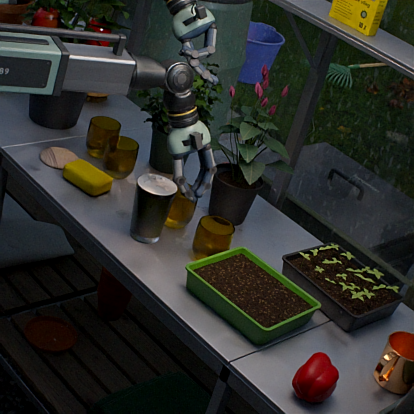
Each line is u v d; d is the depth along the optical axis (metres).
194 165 2.161
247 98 4.994
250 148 1.830
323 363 1.455
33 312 2.363
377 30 1.761
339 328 1.690
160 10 2.553
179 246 1.807
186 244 1.821
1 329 2.233
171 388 2.140
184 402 2.108
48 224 2.616
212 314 1.624
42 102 2.094
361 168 2.640
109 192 1.930
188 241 1.834
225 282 1.660
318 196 2.386
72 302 2.423
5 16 2.513
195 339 1.568
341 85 5.687
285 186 2.089
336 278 1.782
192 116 1.635
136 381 2.200
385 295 1.771
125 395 2.073
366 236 2.250
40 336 2.246
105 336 2.330
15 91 1.445
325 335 1.657
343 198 2.417
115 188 1.953
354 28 1.714
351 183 2.442
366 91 5.777
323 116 5.090
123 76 1.533
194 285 1.653
